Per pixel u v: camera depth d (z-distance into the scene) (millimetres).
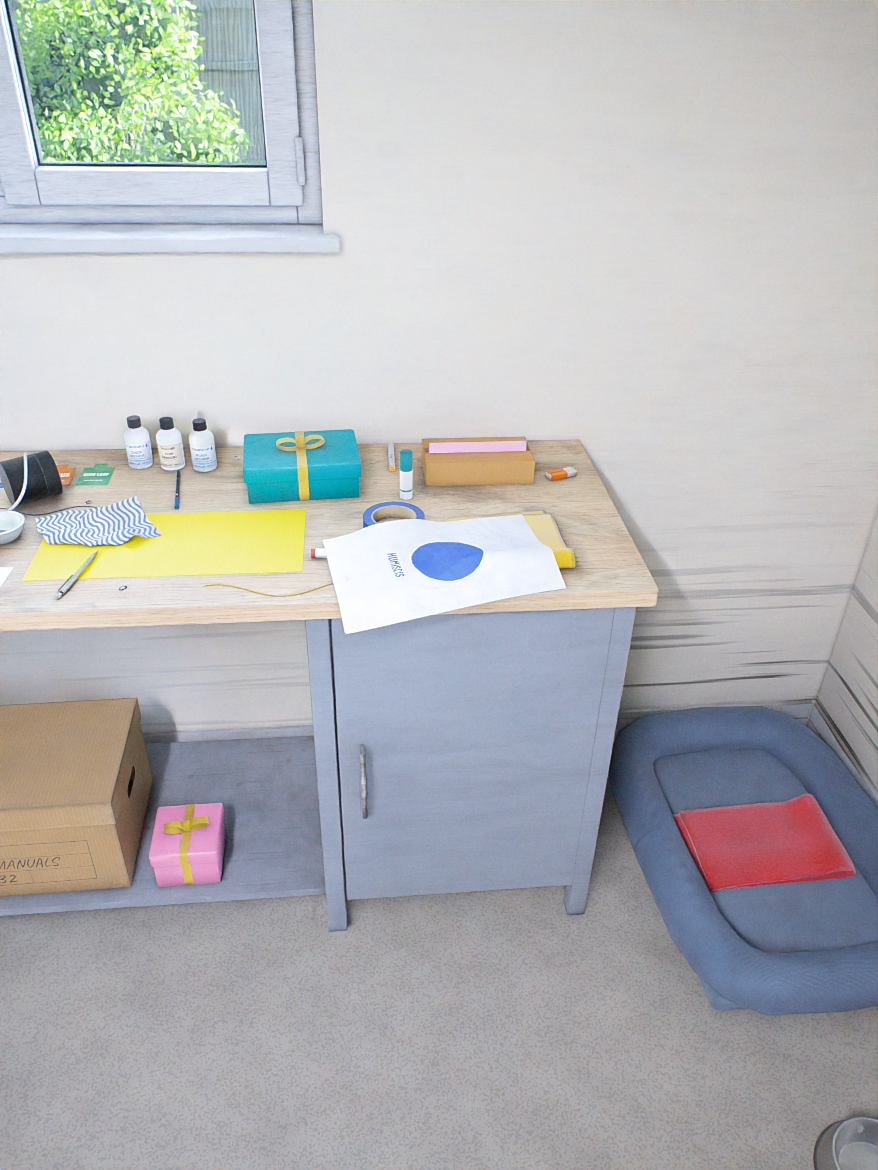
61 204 1709
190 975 1898
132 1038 1783
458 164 1687
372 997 1866
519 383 1937
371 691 1625
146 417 1899
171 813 1976
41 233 1683
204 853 1889
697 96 1663
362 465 1878
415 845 1862
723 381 1980
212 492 1766
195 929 1989
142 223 1761
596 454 2049
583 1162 1613
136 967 1910
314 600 1467
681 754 2405
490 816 1836
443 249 1769
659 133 1691
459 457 1805
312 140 1709
